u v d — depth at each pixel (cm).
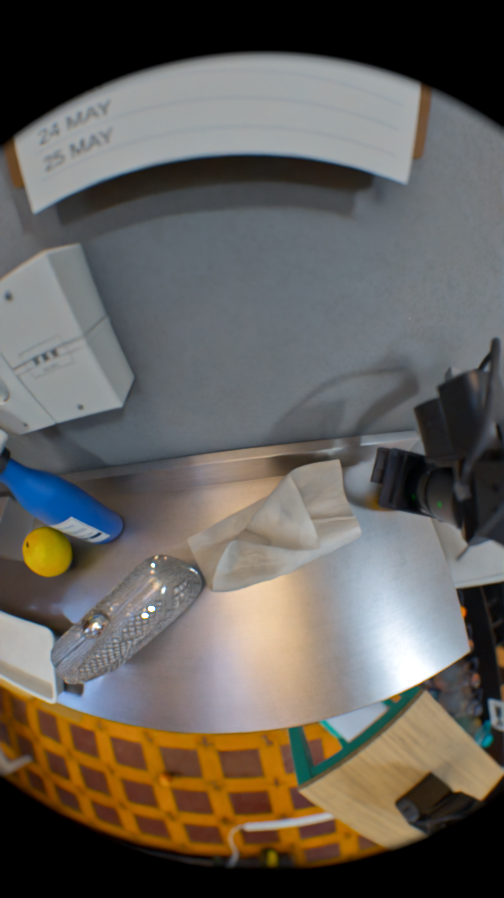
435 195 5.6
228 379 19.2
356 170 5.5
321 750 45.6
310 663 18.7
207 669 18.2
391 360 19.2
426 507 16.5
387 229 8.7
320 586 24.1
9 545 20.4
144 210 6.6
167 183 5.6
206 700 15.8
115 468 26.7
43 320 7.4
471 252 8.6
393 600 22.3
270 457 28.0
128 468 26.7
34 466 23.4
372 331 16.3
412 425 29.8
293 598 23.3
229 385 19.9
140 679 16.4
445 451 12.6
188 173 5.4
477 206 5.1
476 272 10.0
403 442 29.9
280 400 22.5
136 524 28.3
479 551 41.5
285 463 29.8
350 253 10.6
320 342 17.1
